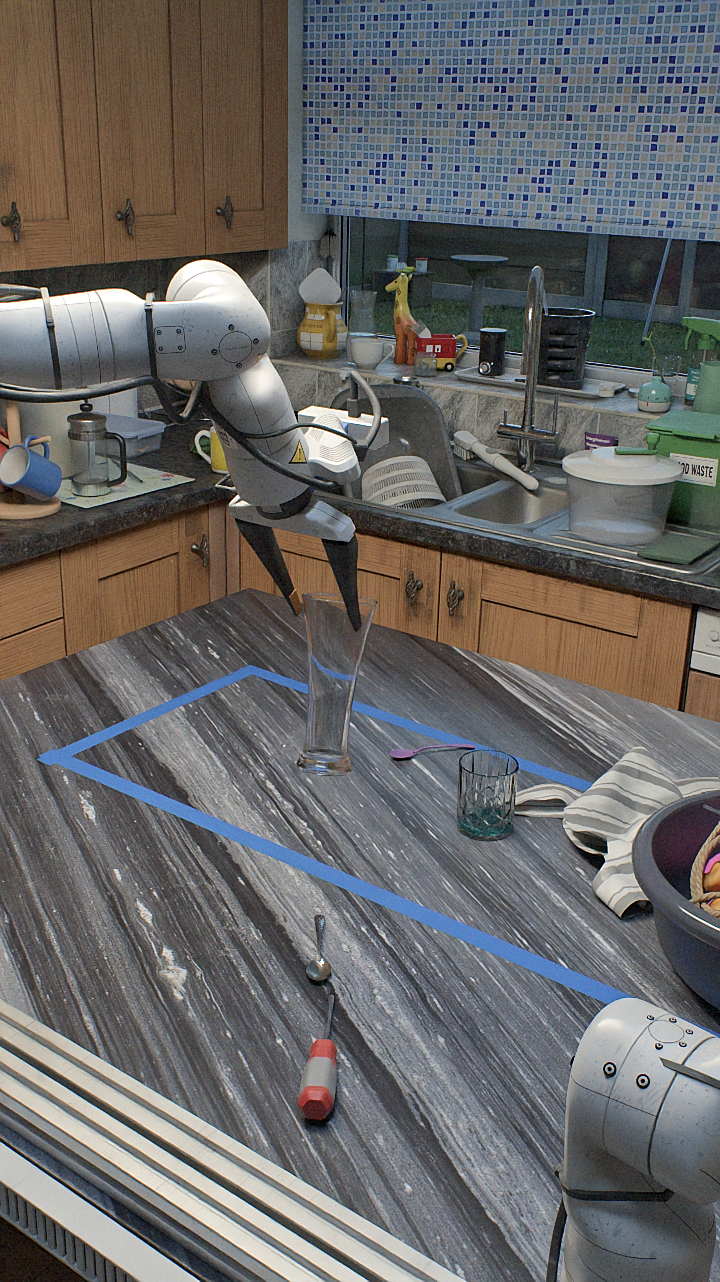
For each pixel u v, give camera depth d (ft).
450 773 6.187
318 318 10.728
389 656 7.545
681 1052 2.478
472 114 9.267
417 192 9.701
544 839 5.632
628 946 4.908
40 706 6.773
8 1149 3.879
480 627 8.039
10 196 8.006
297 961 4.761
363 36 9.581
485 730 6.644
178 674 7.215
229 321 3.268
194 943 4.849
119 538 8.155
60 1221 3.634
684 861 4.987
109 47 8.375
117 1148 3.730
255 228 9.937
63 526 7.675
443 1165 3.848
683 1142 2.395
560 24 8.720
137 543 8.302
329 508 3.833
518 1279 3.480
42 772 6.088
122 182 8.725
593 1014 4.524
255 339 3.314
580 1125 2.548
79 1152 3.733
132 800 5.858
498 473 9.216
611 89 8.650
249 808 5.817
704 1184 2.402
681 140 8.486
